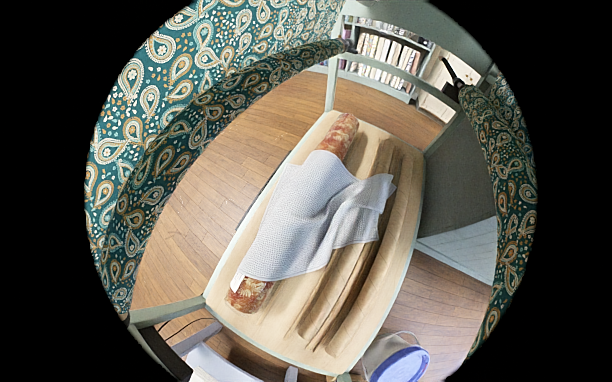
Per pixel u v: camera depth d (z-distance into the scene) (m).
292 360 0.307
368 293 0.365
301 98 1.225
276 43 0.183
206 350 0.288
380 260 0.410
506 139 0.081
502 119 0.089
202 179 0.866
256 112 1.142
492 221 0.193
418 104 1.238
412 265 0.658
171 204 0.785
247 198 0.814
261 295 0.328
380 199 0.480
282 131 1.027
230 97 0.150
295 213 0.395
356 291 0.413
